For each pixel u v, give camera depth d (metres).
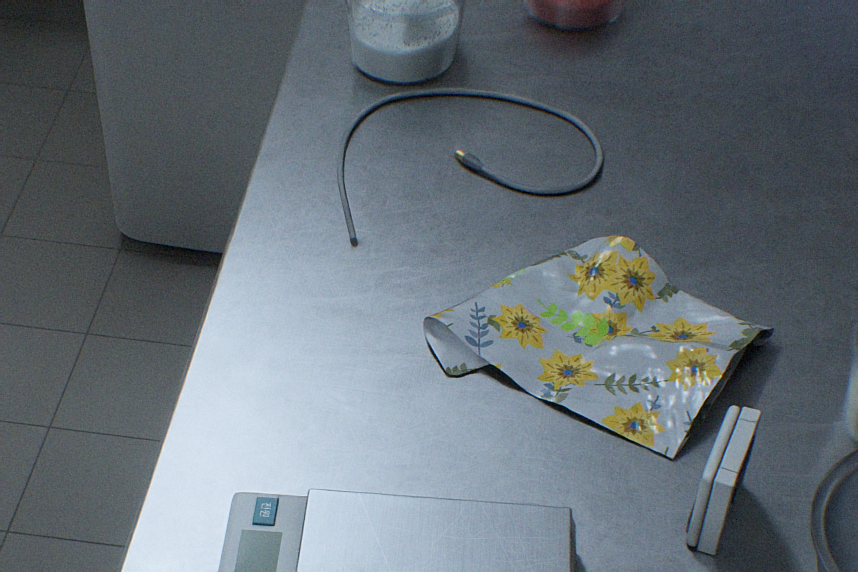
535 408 1.238
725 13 1.583
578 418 1.231
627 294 1.295
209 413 1.235
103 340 2.523
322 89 1.508
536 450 1.209
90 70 2.990
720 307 1.311
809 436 1.218
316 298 1.321
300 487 1.186
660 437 1.208
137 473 2.340
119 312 2.565
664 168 1.429
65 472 2.342
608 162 1.435
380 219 1.386
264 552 1.106
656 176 1.421
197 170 2.483
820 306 1.311
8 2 3.132
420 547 1.095
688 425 1.208
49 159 2.819
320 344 1.285
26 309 2.569
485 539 1.099
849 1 1.593
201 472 1.196
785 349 1.279
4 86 2.956
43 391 2.450
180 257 2.651
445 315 1.274
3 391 2.450
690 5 1.593
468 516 1.112
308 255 1.355
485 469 1.197
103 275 2.622
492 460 1.203
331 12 1.590
